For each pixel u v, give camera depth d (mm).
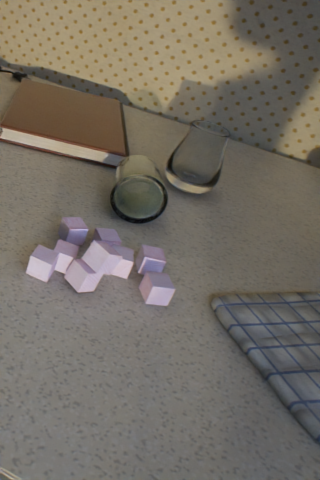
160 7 1008
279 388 432
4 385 391
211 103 1039
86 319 474
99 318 479
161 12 1011
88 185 721
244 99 1007
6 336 436
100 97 1008
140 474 346
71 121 856
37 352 427
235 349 475
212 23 977
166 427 384
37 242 570
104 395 401
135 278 545
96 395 399
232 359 463
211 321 505
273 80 969
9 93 1018
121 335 464
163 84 1067
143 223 654
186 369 442
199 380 433
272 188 836
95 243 499
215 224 688
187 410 402
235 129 1039
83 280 493
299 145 996
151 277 511
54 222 615
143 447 365
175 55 1032
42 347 433
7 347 426
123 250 545
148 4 1015
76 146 783
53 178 720
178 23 1005
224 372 446
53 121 840
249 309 519
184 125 1042
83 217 639
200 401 413
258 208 758
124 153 775
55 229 602
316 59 923
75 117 878
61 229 585
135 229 637
